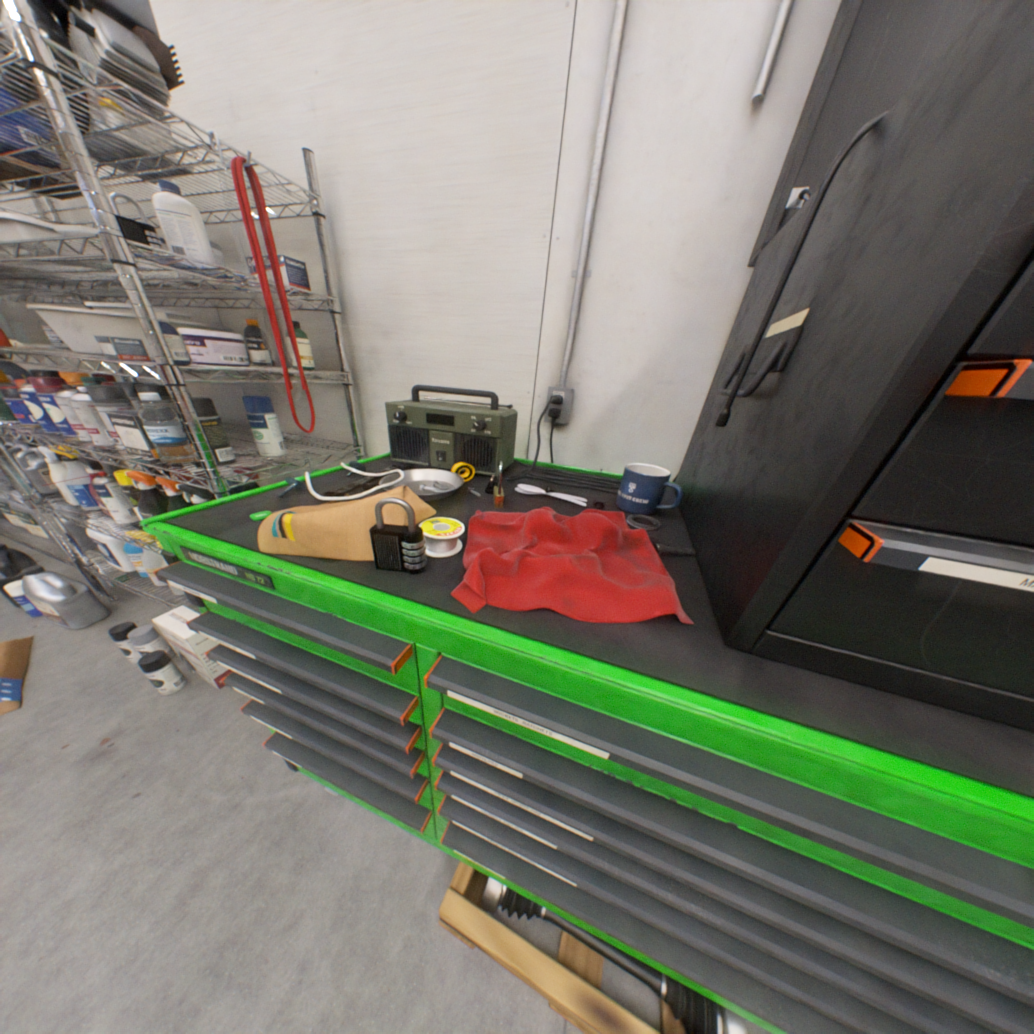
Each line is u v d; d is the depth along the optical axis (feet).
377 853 2.493
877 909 0.826
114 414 2.549
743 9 1.621
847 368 0.721
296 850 2.475
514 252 2.414
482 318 2.701
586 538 1.453
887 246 0.695
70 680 3.573
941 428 0.588
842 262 0.861
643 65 1.809
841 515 0.703
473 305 2.678
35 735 3.057
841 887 0.858
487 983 1.999
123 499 3.515
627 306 2.332
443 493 1.745
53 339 3.462
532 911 2.131
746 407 1.301
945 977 0.872
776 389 1.063
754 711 0.786
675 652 0.928
